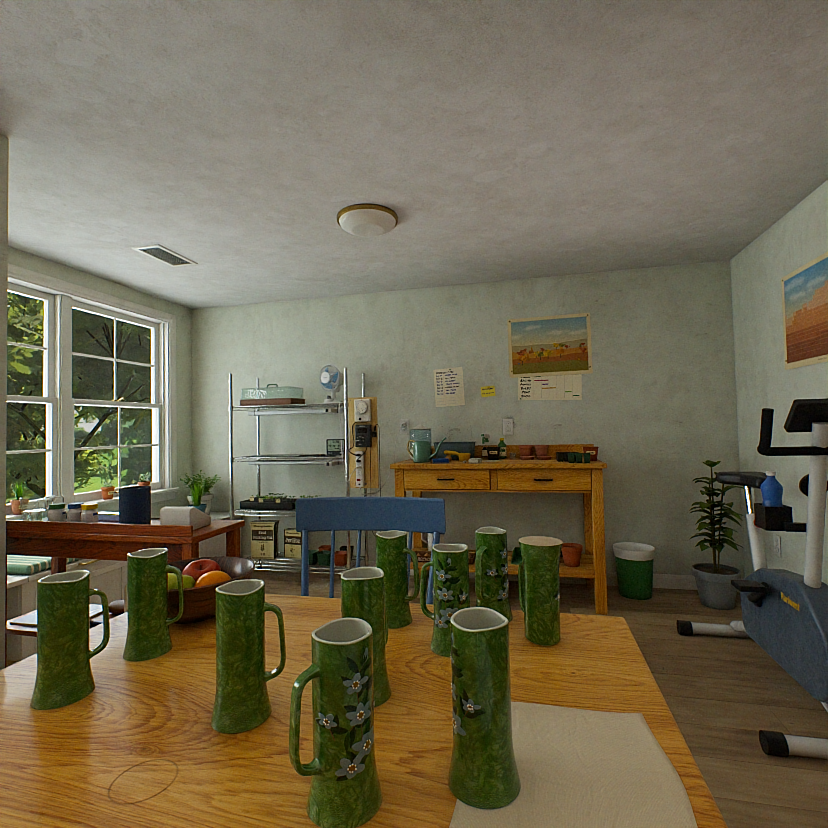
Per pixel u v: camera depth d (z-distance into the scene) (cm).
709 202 228.8
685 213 240.3
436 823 40.3
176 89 145.9
